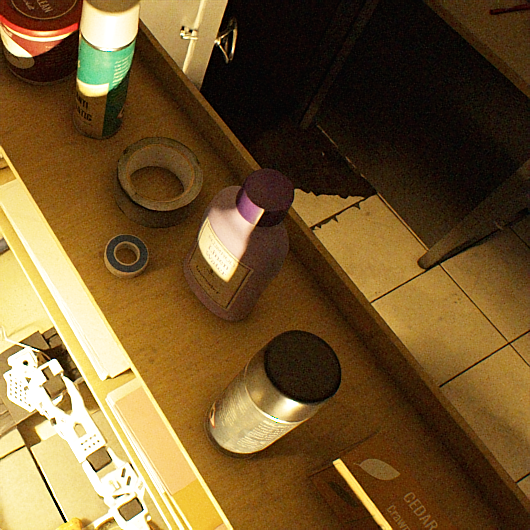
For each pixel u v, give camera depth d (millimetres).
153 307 848
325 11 2537
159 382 804
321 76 2696
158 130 971
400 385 790
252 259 702
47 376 1228
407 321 2531
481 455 714
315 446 767
